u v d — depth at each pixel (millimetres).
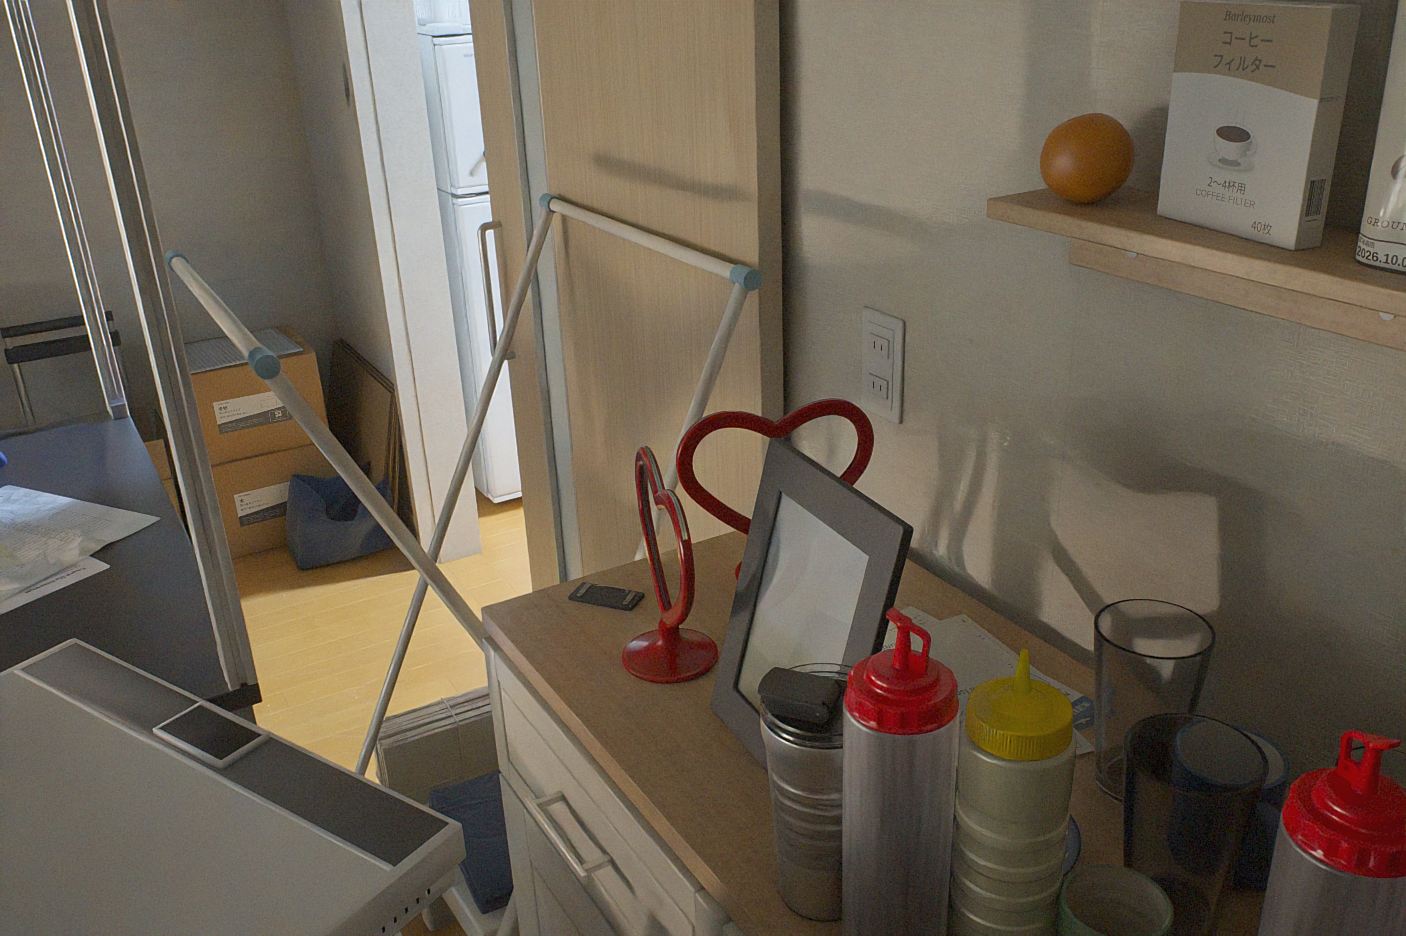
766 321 1476
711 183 1490
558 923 1303
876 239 1315
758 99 1367
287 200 3442
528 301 2112
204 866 791
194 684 1337
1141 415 1056
